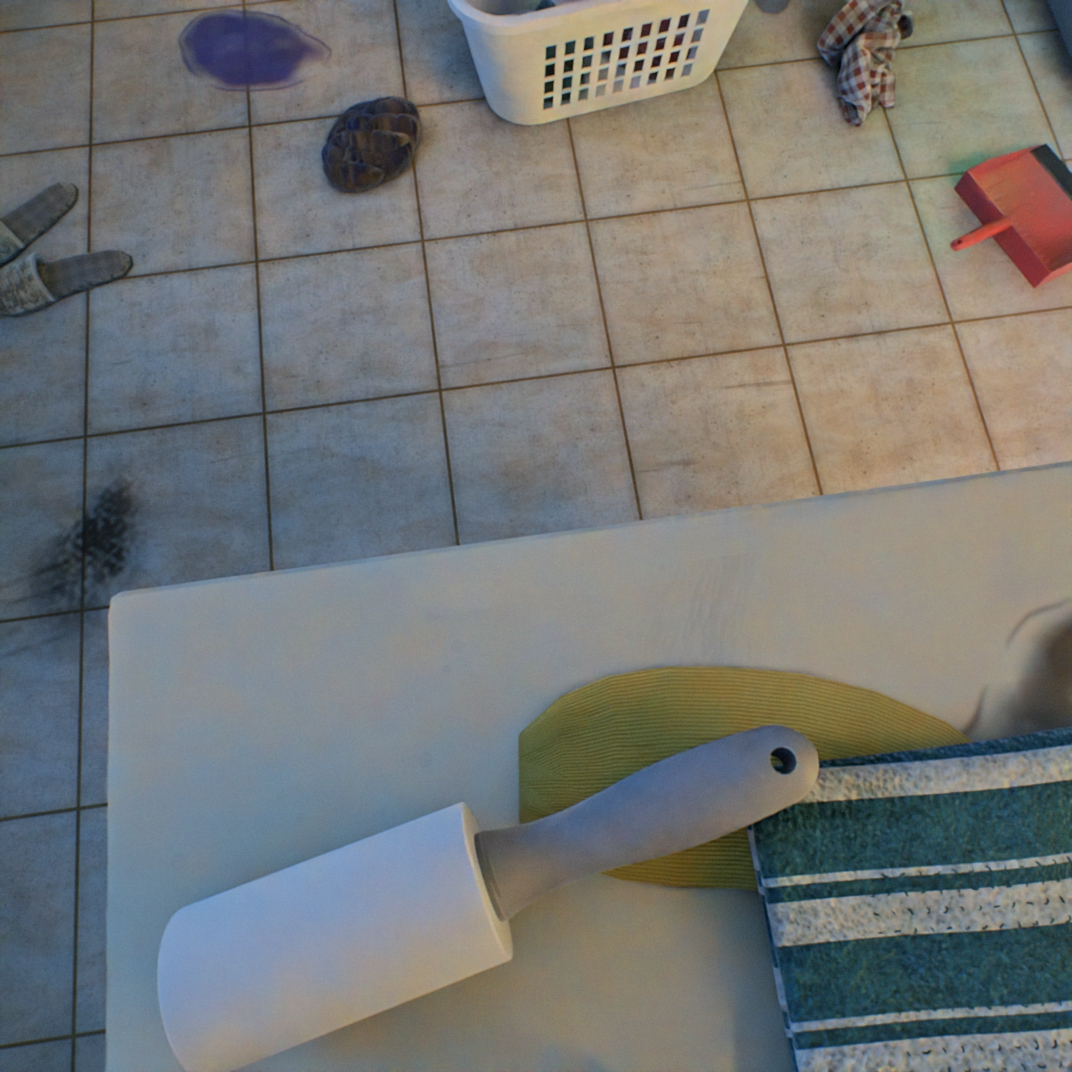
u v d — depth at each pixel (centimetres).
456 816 25.4
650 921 28.0
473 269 140.6
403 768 29.6
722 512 32.5
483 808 29.1
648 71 142.8
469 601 31.3
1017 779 27.7
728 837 28.2
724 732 29.2
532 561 31.6
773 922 26.6
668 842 25.5
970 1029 25.7
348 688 30.4
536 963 27.7
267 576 31.7
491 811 29.1
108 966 27.8
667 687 29.8
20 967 110.5
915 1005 25.9
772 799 25.8
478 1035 27.1
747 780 25.8
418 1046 27.0
